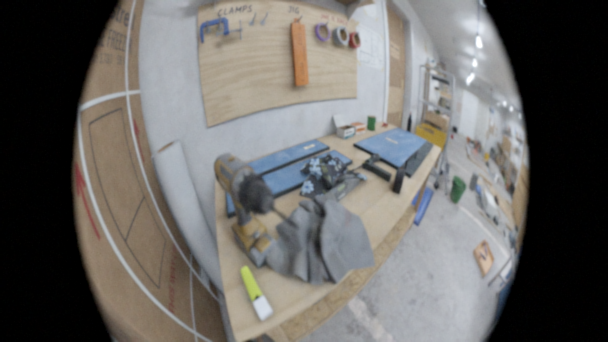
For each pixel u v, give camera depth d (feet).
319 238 1.151
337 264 1.014
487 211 2.776
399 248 3.623
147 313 0.483
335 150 2.589
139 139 1.097
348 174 1.764
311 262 1.058
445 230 3.495
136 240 0.753
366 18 2.739
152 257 0.976
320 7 2.118
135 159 0.982
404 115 5.945
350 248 1.166
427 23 3.949
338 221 1.189
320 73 2.716
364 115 3.908
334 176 1.926
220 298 2.874
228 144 2.353
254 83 2.178
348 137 3.179
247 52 1.916
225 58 1.775
